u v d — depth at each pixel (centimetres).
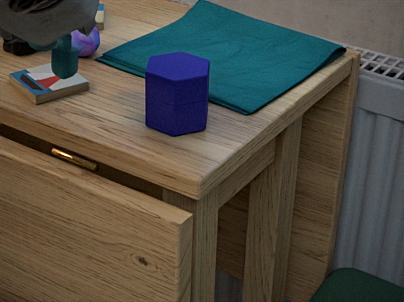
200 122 73.2
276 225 93.6
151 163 69.4
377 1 100.8
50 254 77.6
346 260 108.2
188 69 72.0
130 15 97.0
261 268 97.6
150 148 71.1
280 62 85.8
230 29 92.7
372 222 102.9
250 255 97.7
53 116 75.5
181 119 72.1
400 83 93.3
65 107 77.0
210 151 71.0
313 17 106.6
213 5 95.9
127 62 84.6
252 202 94.1
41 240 77.5
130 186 117.6
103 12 95.1
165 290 70.6
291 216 96.4
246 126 75.0
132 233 70.0
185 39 90.3
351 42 105.0
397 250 102.8
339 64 87.1
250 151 73.9
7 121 77.6
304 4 106.5
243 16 93.8
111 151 71.4
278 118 77.0
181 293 70.5
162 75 70.8
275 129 77.1
